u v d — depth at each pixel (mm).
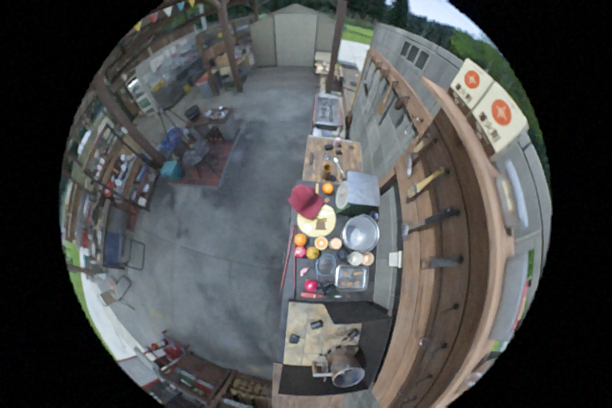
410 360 237
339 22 1107
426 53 321
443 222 341
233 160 2007
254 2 1343
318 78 2914
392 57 608
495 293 60
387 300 651
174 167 1660
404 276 489
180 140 1693
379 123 993
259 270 1552
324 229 933
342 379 405
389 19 10730
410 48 391
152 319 1045
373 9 10815
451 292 236
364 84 1102
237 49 2165
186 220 1682
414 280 422
